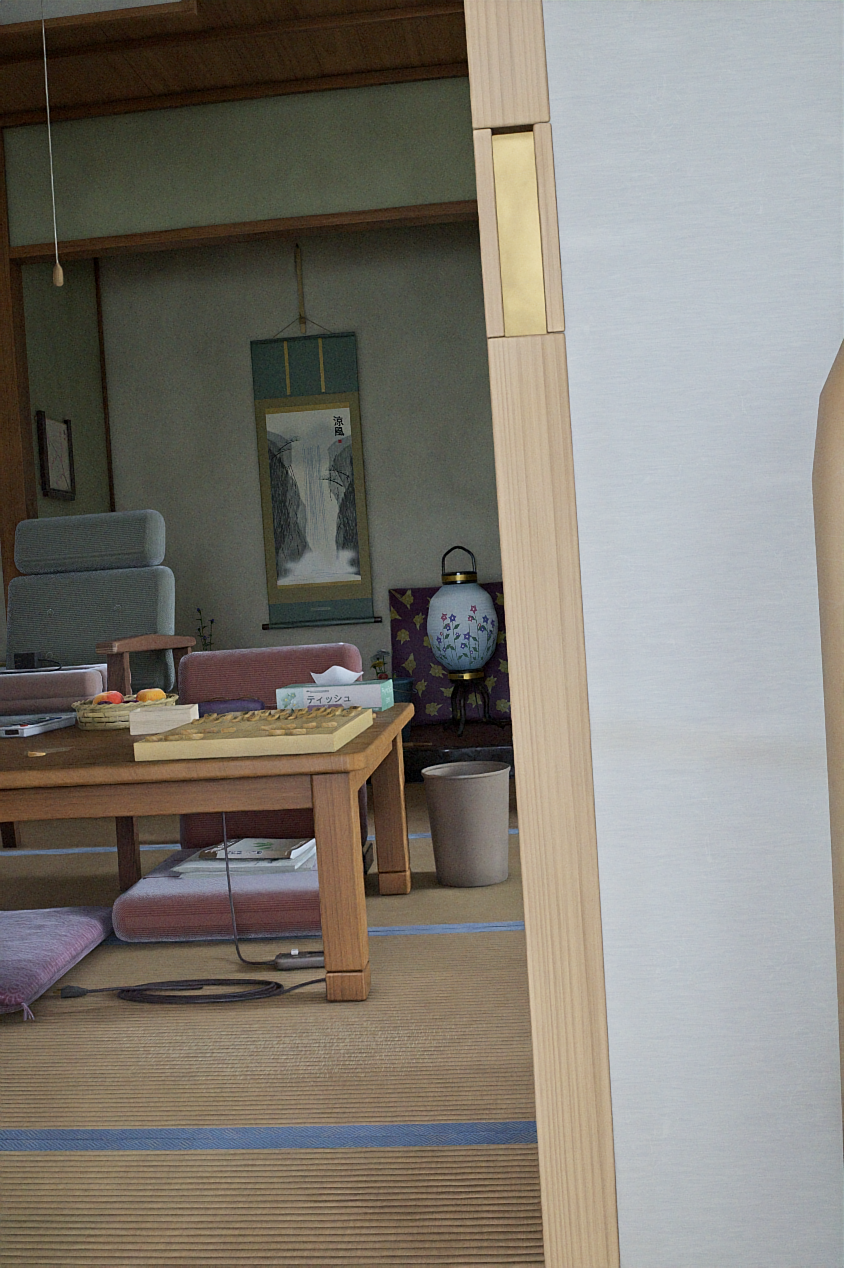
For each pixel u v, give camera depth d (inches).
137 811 85.30
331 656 123.64
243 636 218.22
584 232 19.57
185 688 124.45
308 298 214.67
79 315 208.58
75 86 169.82
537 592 19.83
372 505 215.14
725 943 19.83
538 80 19.49
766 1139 19.90
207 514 217.90
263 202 175.69
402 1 151.65
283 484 215.12
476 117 19.60
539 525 19.78
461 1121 63.92
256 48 162.23
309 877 103.46
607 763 19.89
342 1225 53.95
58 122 177.97
